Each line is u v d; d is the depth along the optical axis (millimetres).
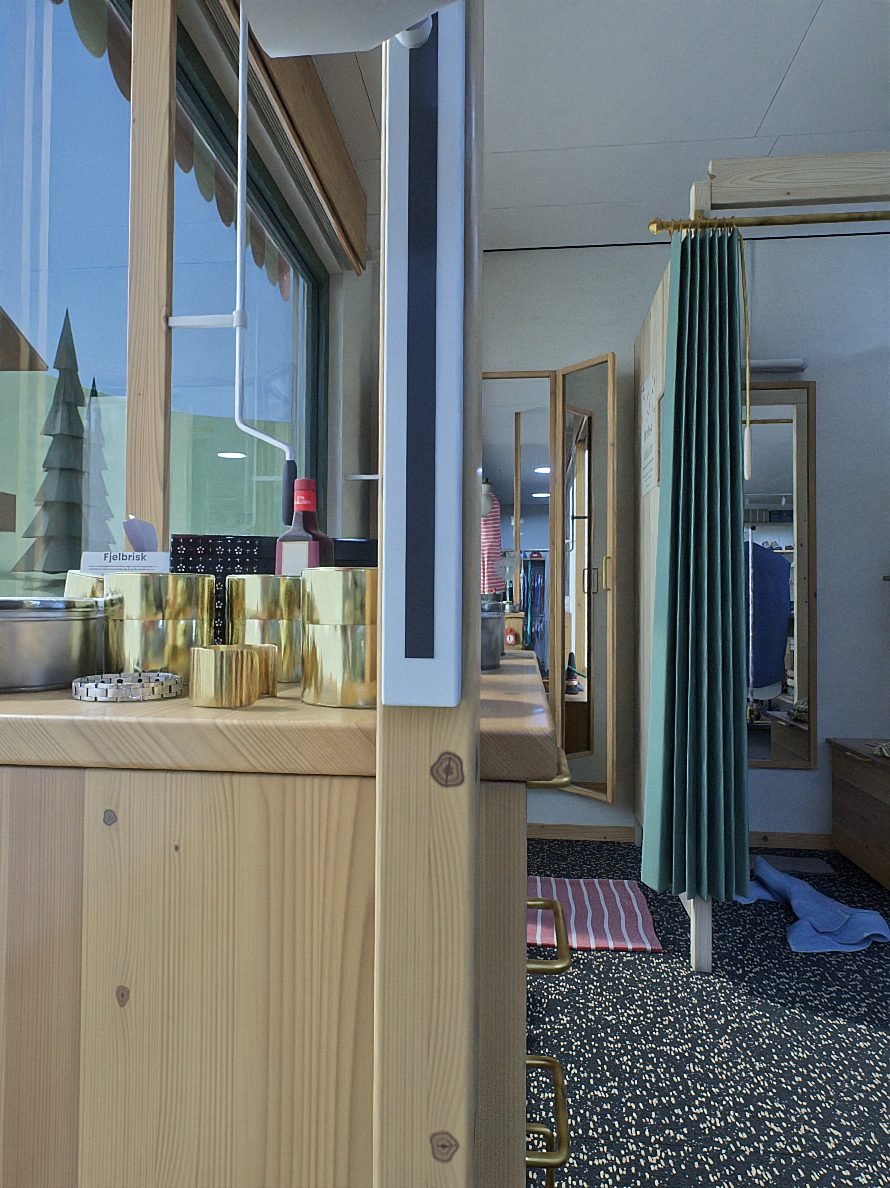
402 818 319
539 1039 1622
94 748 396
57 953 402
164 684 474
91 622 552
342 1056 384
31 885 404
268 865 390
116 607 539
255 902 391
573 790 2885
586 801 3006
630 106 2188
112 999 398
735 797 1899
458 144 305
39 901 403
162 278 1195
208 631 568
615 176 2547
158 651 537
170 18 1204
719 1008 1751
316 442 2577
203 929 393
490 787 379
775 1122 1366
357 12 229
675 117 2237
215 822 394
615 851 2860
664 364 2365
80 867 401
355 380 2845
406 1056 316
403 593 303
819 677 2920
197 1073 392
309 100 1939
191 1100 392
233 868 392
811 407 2917
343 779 387
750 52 1972
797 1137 1328
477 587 329
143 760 393
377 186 2618
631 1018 1706
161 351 1192
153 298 1196
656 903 2365
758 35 1913
